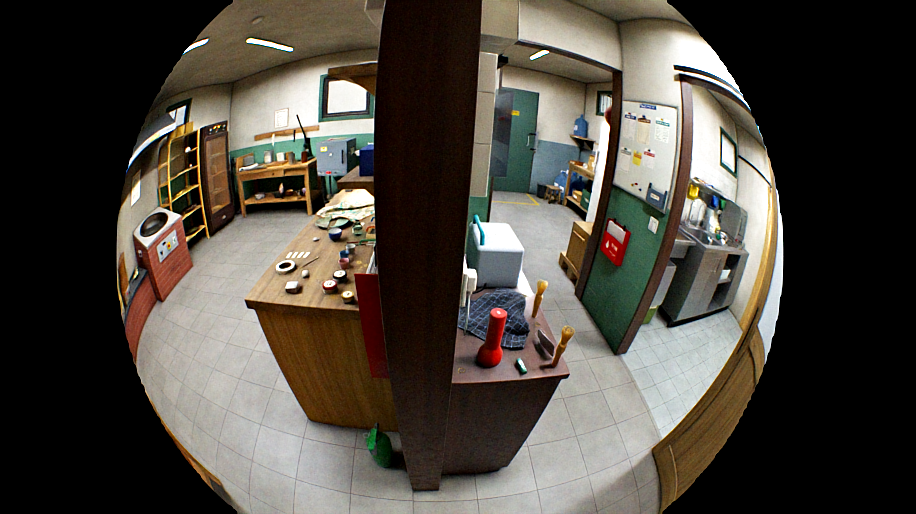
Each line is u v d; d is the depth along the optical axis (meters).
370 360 0.558
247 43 1.593
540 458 1.149
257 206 4.341
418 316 0.464
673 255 1.796
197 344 1.465
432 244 0.406
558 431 1.300
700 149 1.769
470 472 1.076
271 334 0.942
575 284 2.714
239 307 1.997
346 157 3.583
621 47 1.392
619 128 1.742
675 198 1.252
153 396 0.521
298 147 4.029
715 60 0.309
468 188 0.371
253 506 0.488
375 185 0.362
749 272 1.734
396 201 0.374
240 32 1.149
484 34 0.372
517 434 0.874
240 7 0.538
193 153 2.541
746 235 1.818
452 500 0.938
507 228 1.142
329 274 1.055
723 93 0.527
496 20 0.357
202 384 1.164
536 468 1.093
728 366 0.613
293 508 0.672
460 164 0.356
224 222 3.506
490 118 0.437
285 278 1.000
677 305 1.953
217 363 1.396
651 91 1.252
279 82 3.424
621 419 1.297
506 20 0.356
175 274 2.027
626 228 1.796
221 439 0.861
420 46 0.280
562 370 0.708
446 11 0.255
